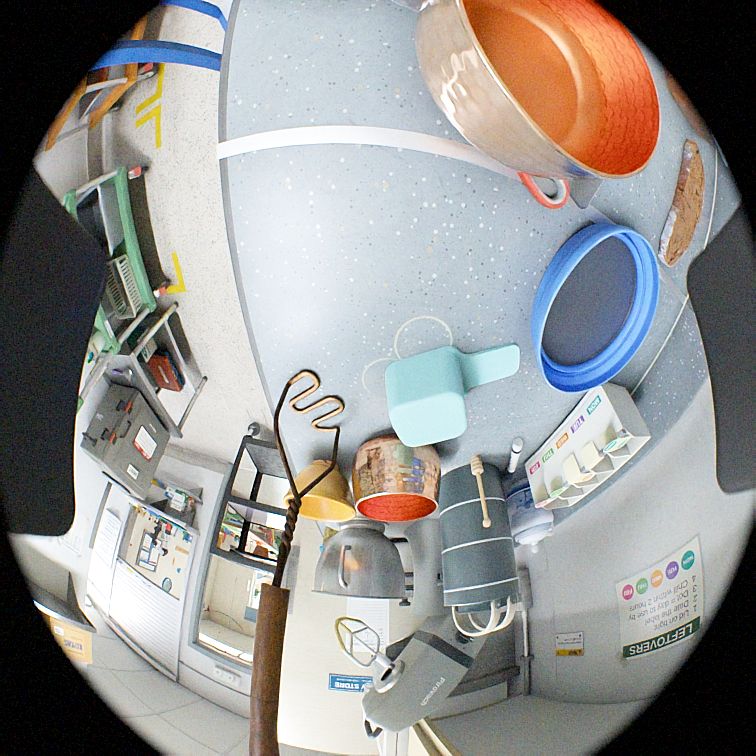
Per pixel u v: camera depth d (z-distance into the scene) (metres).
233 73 0.076
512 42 0.052
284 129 0.117
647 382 0.239
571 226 0.146
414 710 0.221
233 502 1.461
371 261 0.188
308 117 0.113
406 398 0.223
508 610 0.242
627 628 0.127
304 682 0.631
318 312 0.220
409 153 0.132
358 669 0.721
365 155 0.134
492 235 0.166
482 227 0.163
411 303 0.211
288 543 0.188
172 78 0.319
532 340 0.222
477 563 0.290
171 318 1.252
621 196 0.111
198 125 0.563
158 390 1.444
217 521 1.335
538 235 0.159
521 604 0.430
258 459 1.990
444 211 0.158
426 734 0.195
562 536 0.412
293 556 1.076
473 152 0.125
